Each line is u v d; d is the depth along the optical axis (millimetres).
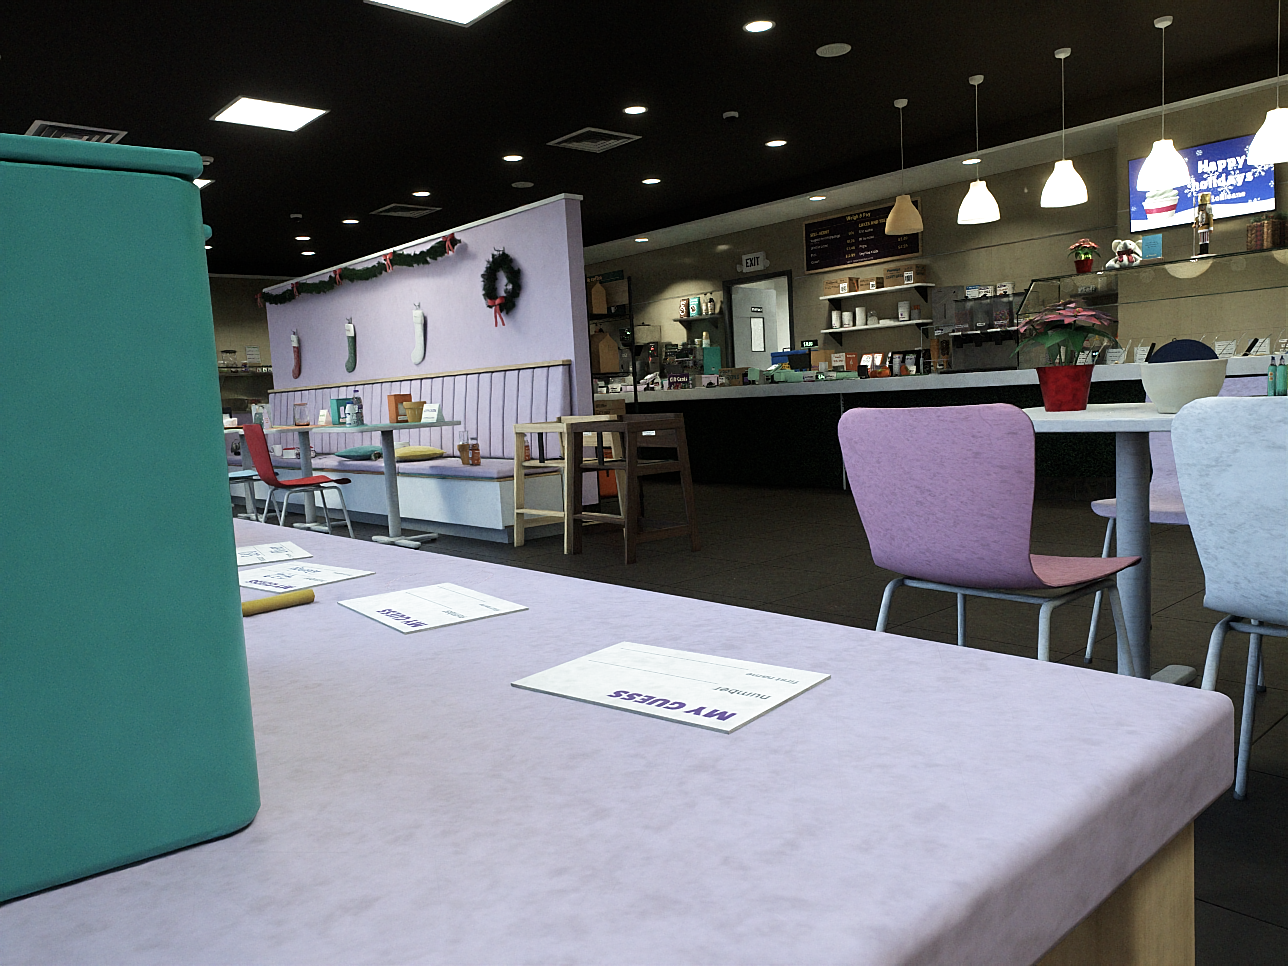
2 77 5695
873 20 5535
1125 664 1980
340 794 243
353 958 171
